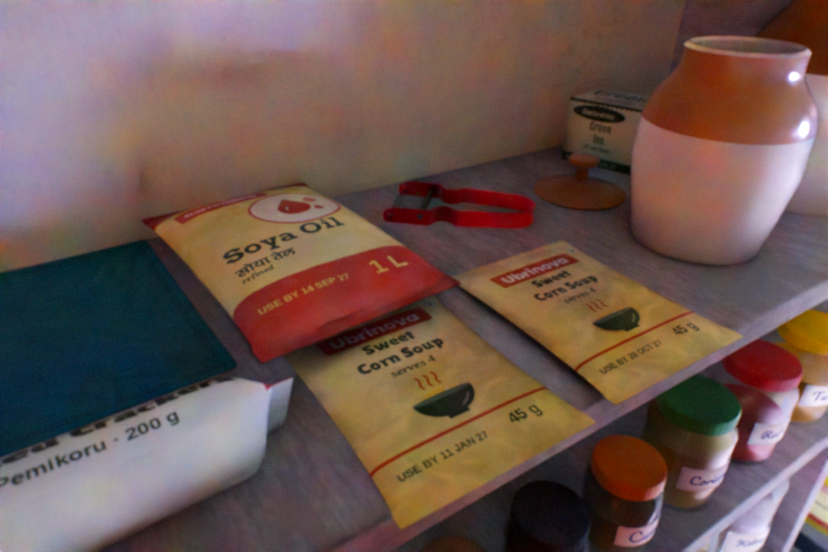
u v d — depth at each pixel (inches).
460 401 12.94
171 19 18.14
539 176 26.27
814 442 27.71
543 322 15.68
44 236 18.73
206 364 14.58
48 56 16.85
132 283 17.79
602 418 14.05
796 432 28.24
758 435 25.34
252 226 17.22
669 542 23.03
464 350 14.53
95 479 9.45
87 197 18.93
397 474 11.29
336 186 23.88
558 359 15.03
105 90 17.96
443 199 23.45
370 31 21.89
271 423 12.42
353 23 21.40
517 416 12.63
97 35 17.27
